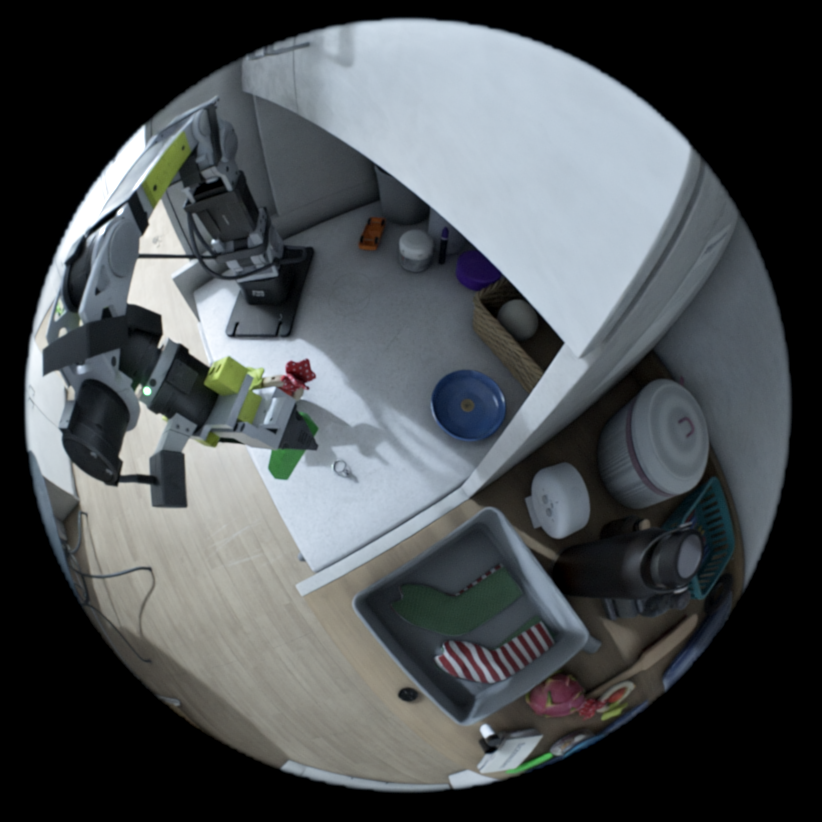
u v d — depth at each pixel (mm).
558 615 406
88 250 135
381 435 560
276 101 270
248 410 258
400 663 346
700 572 417
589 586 334
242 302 639
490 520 451
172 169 200
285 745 865
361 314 641
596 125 69
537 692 338
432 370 602
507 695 339
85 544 1143
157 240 1943
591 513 484
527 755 276
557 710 303
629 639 396
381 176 620
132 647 947
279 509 514
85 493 1260
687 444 379
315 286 665
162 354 237
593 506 488
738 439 379
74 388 179
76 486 1265
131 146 1435
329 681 1064
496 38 58
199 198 352
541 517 456
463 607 424
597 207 94
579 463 513
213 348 613
